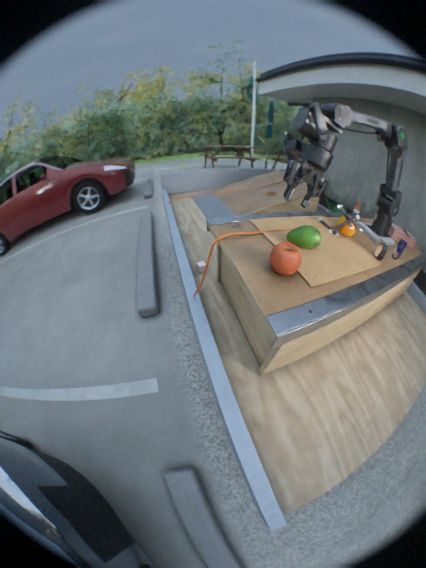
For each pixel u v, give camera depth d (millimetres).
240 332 540
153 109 6005
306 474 238
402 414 266
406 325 499
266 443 316
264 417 364
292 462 270
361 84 567
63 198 2118
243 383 431
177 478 447
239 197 1206
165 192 1348
